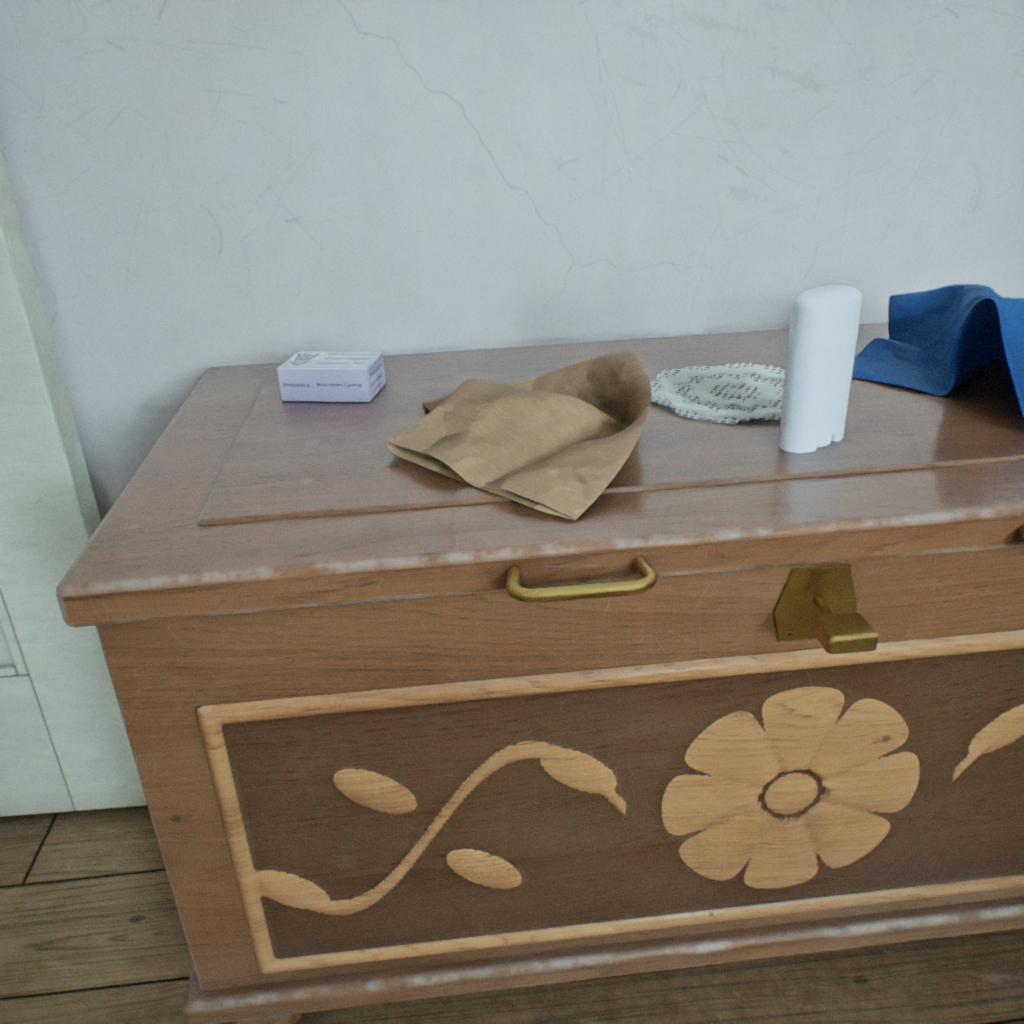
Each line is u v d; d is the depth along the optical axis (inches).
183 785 24.92
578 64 36.39
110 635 22.61
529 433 26.79
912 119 38.63
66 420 33.25
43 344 31.80
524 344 41.27
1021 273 42.16
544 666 24.37
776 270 40.93
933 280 41.88
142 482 26.64
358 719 24.51
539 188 38.34
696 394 31.32
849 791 27.32
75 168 36.22
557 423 27.15
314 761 24.99
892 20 36.84
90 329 39.04
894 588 24.40
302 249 38.47
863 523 22.72
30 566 34.84
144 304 38.81
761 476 25.01
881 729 26.43
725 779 26.76
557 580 22.48
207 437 29.82
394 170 37.45
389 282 39.44
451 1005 31.63
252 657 23.32
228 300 39.09
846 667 25.40
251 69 35.31
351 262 38.90
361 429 29.53
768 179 39.13
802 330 24.81
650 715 25.47
